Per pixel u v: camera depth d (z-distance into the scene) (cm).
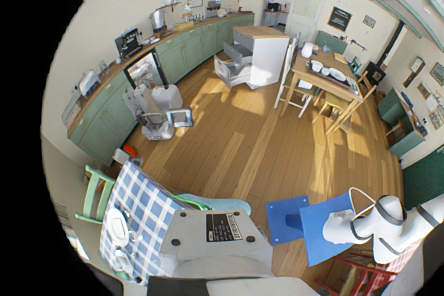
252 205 109.0
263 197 114.7
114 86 70.2
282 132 159.3
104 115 66.1
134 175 40.6
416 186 99.7
